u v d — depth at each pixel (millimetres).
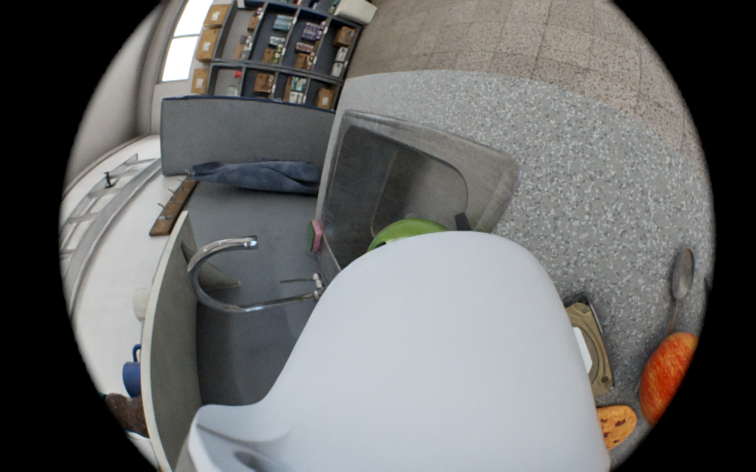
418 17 1164
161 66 877
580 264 120
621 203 87
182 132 683
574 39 385
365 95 364
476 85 177
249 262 559
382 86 315
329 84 2628
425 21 1120
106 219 278
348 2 1408
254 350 352
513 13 571
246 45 1361
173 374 150
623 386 62
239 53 1453
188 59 1160
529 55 638
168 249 256
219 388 243
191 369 219
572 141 114
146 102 1013
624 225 86
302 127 1139
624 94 313
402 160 535
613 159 87
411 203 523
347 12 1533
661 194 53
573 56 445
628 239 84
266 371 325
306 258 675
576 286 123
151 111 1166
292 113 1043
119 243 304
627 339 74
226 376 272
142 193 545
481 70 903
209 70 1273
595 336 89
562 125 117
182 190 679
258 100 876
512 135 159
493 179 182
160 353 139
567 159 121
